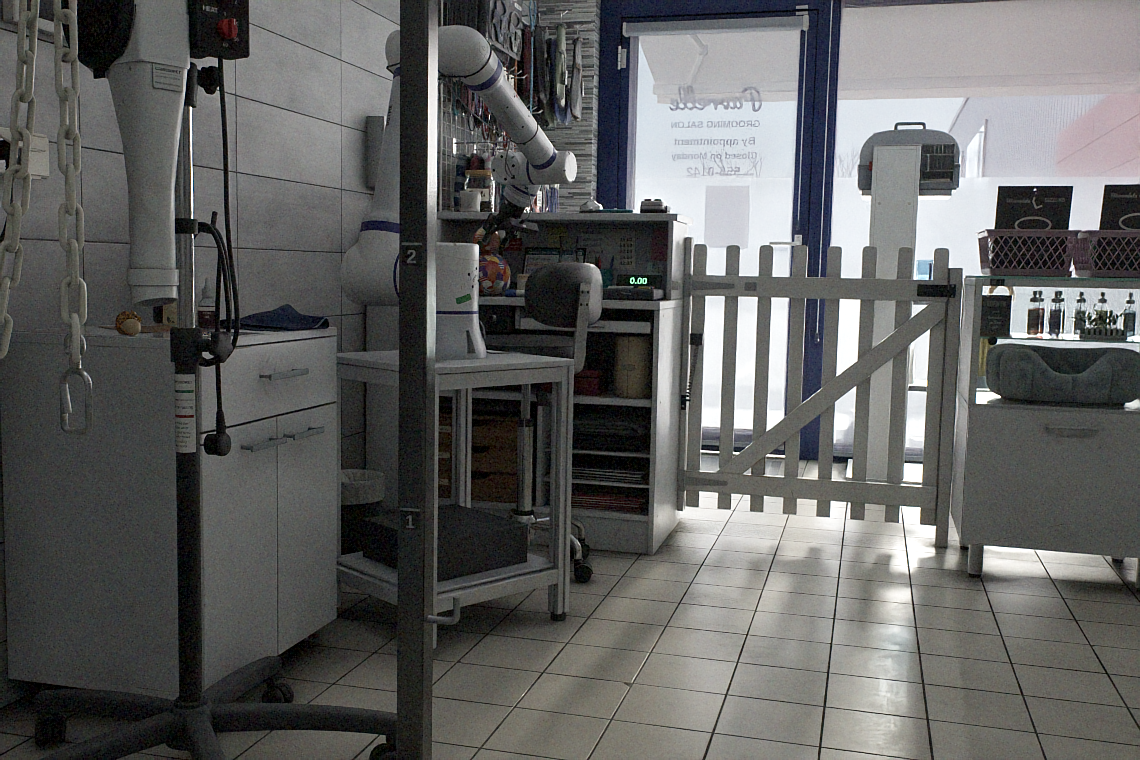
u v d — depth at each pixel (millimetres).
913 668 2553
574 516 3580
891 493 3730
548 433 3652
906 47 6341
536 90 4796
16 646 2216
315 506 2502
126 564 2131
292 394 2378
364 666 2492
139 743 1812
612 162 5493
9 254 2184
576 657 2576
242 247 2981
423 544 838
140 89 1664
